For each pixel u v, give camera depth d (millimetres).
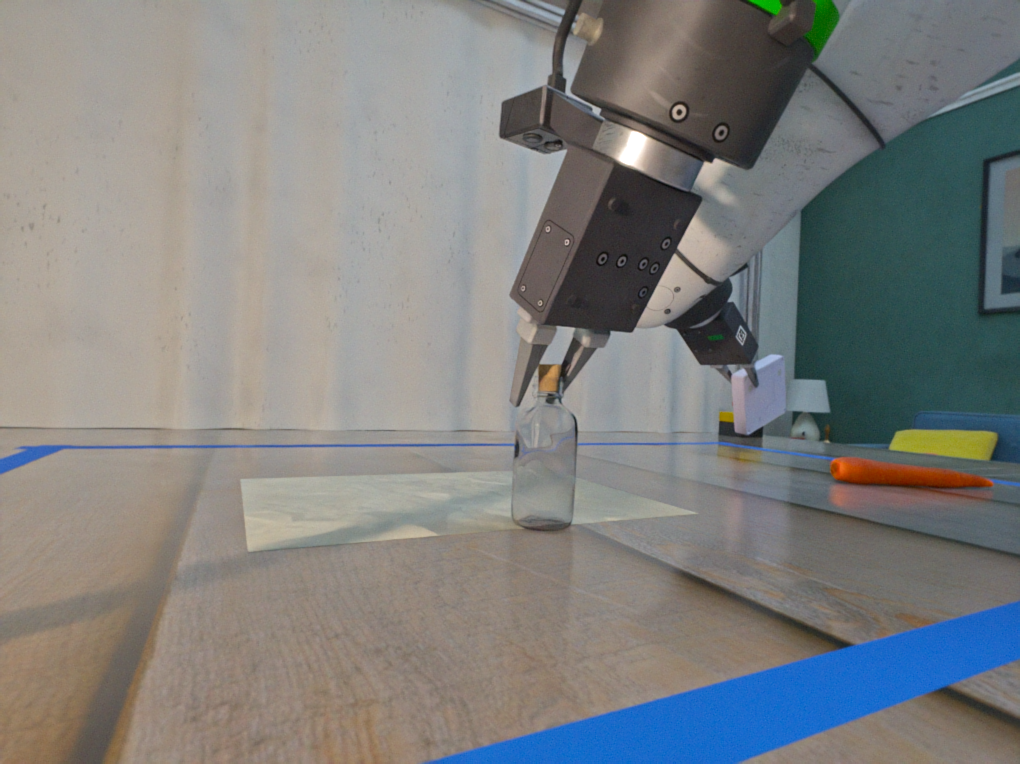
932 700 160
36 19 767
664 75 229
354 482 462
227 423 890
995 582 273
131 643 172
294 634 183
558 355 1162
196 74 845
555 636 191
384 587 229
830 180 457
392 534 308
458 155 1044
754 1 212
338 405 940
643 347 1256
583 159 268
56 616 188
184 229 840
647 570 267
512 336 1091
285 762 122
